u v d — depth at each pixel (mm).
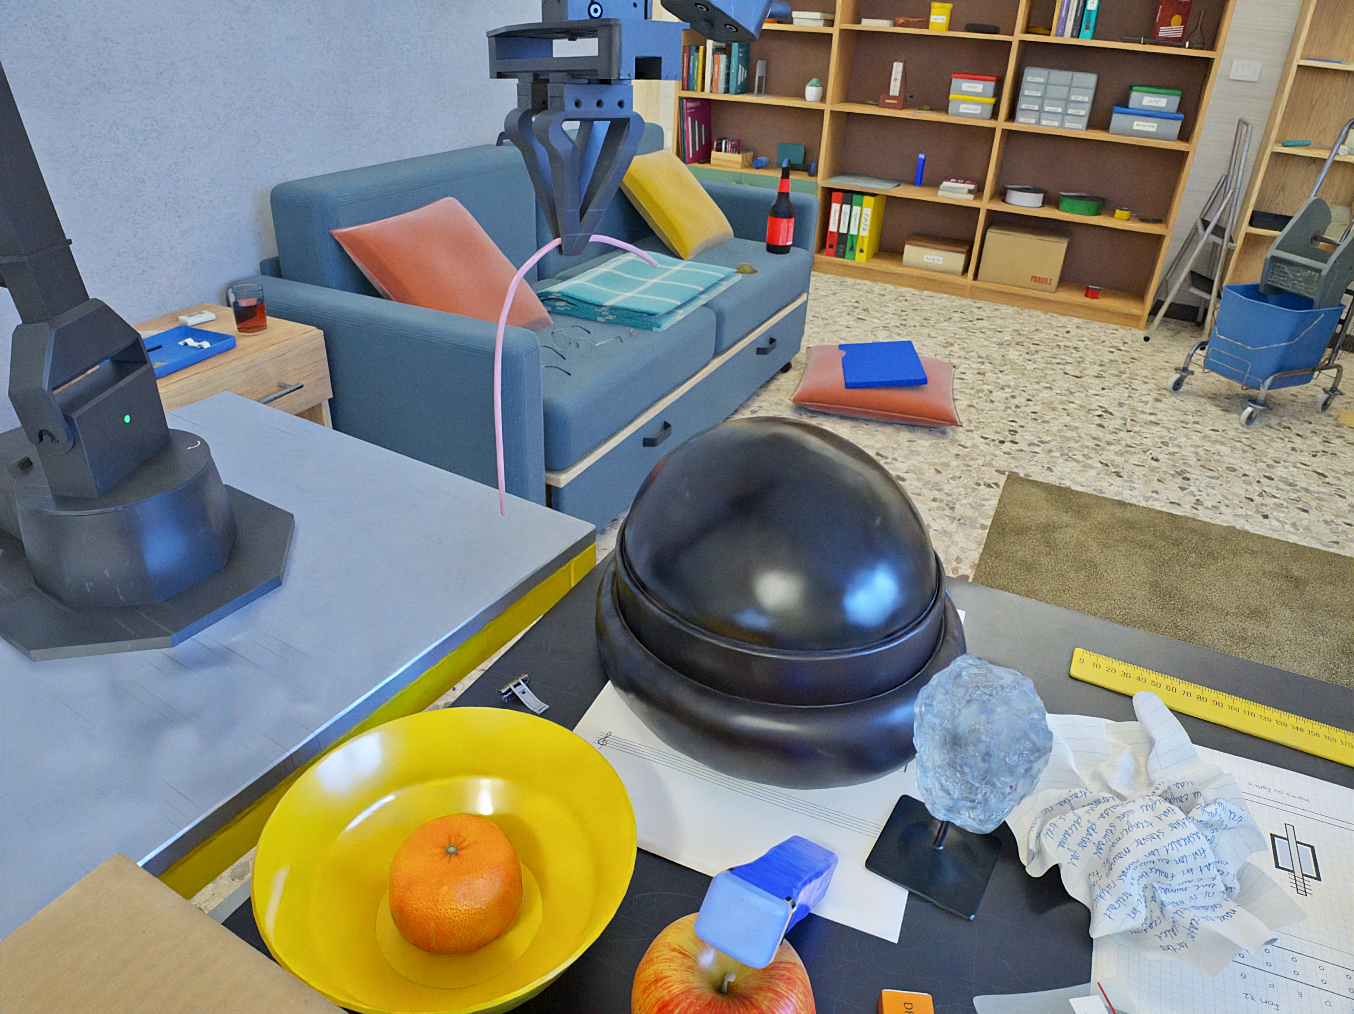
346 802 432
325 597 599
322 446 797
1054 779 504
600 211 465
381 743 447
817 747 467
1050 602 1986
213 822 441
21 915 378
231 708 502
